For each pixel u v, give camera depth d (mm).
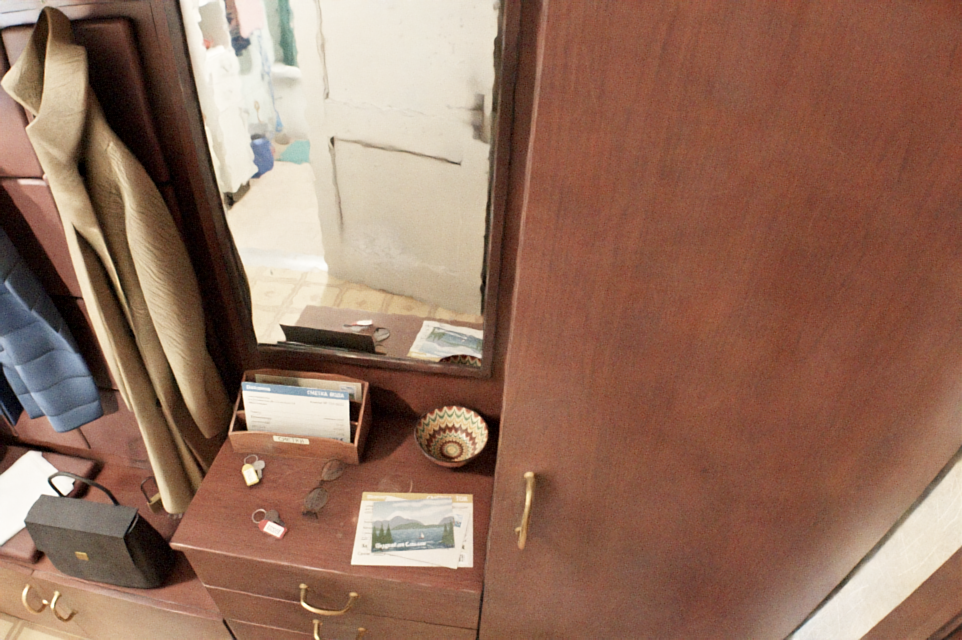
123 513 1156
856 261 483
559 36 401
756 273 505
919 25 357
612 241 502
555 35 401
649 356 580
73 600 1276
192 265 953
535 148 457
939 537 646
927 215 446
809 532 742
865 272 489
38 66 700
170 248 899
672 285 523
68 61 699
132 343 980
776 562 796
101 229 837
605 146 449
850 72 387
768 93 406
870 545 750
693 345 565
